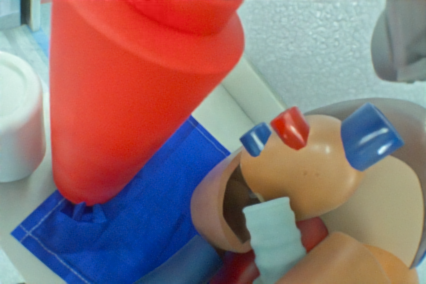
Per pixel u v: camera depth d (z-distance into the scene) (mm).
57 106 72
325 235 149
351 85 233
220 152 256
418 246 108
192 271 122
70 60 52
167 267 125
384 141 91
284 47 255
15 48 1024
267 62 276
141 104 58
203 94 65
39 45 1106
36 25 1083
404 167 99
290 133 108
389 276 115
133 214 179
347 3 199
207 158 243
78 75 54
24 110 91
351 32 209
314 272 71
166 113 65
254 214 98
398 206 109
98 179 109
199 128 255
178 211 201
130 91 54
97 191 129
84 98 59
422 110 120
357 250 70
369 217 124
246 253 142
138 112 62
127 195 183
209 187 140
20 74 97
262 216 96
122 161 92
